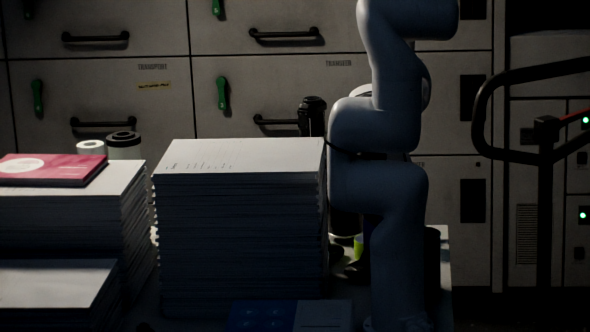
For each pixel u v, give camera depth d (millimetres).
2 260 2204
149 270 2432
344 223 2523
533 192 4028
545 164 2625
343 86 3966
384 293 2079
